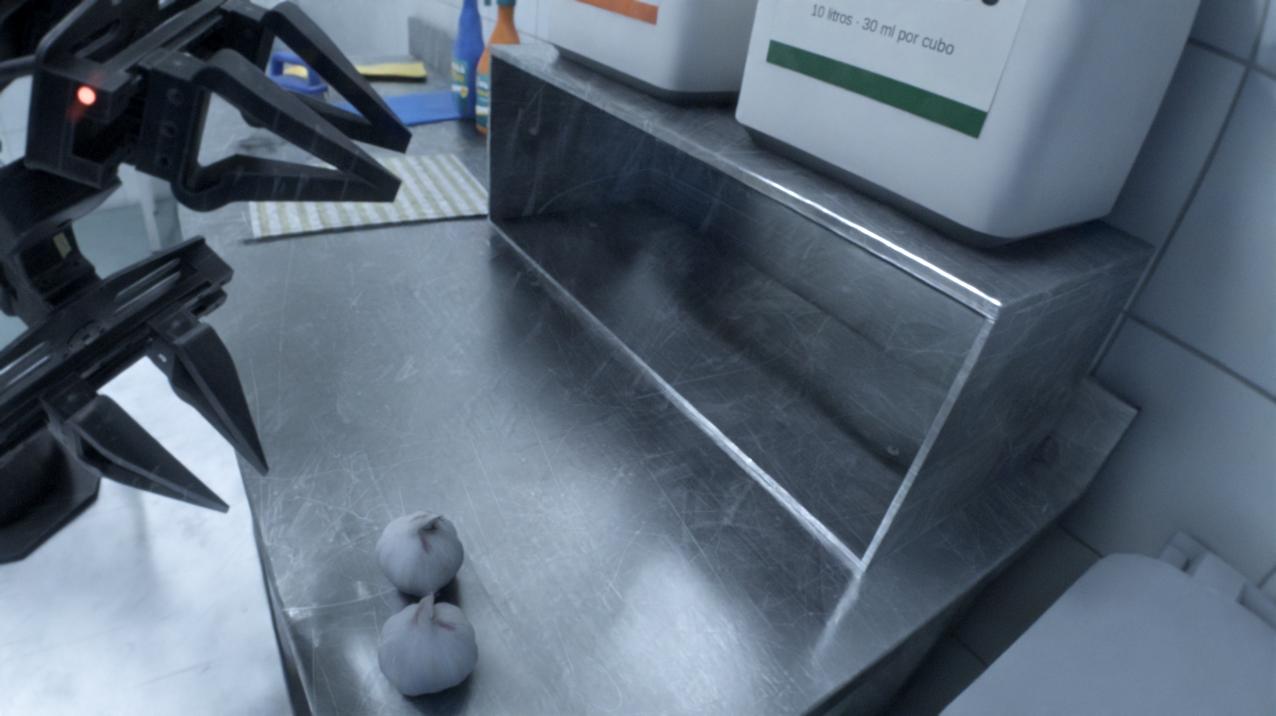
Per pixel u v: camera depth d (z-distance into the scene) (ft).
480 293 2.233
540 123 2.556
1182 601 1.155
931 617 1.375
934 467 1.307
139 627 1.557
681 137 1.581
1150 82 1.174
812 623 1.329
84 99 0.549
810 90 1.387
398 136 0.948
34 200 0.686
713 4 1.667
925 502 1.415
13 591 1.558
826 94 1.357
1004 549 1.554
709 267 2.564
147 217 7.403
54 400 0.858
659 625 1.285
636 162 2.924
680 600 1.338
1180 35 1.148
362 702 1.088
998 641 2.162
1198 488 1.534
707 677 1.208
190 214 2.484
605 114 2.696
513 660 1.189
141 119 0.656
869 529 1.533
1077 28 0.948
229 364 1.033
